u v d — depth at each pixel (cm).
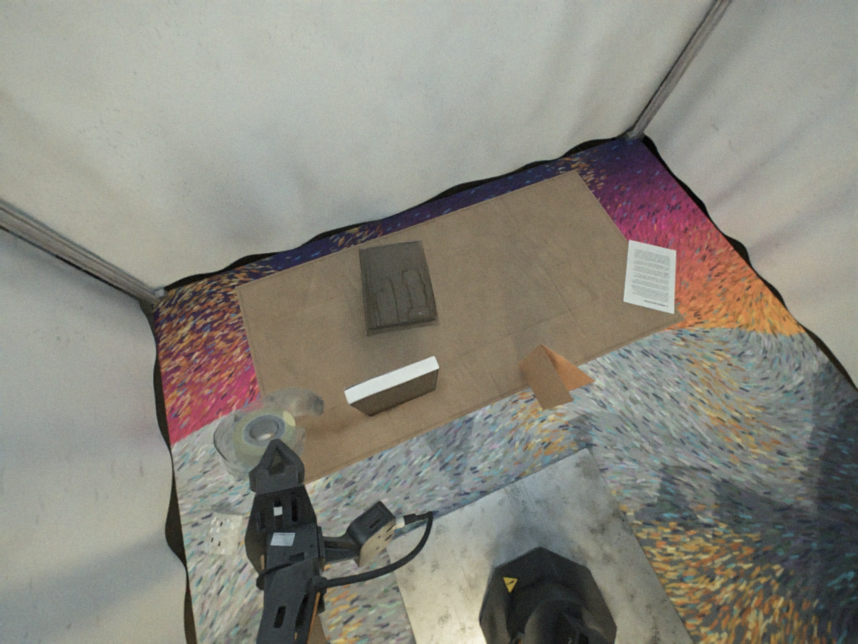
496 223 84.4
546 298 77.1
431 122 67.0
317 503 62.6
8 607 37.1
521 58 62.1
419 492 63.2
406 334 74.2
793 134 65.7
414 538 59.5
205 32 42.2
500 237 83.0
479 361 72.0
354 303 76.8
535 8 55.0
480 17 54.4
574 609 49.3
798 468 64.4
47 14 36.2
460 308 76.3
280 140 58.7
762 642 55.2
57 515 43.7
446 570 57.8
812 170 64.3
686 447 65.8
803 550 59.7
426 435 66.8
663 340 73.5
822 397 69.1
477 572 57.7
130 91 44.5
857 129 57.2
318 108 56.3
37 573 40.8
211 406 68.9
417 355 72.5
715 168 80.9
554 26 58.4
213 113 49.7
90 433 52.7
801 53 60.6
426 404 68.8
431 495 63.0
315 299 77.2
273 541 32.0
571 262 80.4
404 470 64.6
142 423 64.0
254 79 49.2
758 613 56.6
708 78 76.0
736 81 70.7
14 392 45.0
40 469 43.3
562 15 57.3
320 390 69.9
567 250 81.6
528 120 75.8
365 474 64.3
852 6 53.7
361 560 33.6
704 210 160.0
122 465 54.8
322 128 59.6
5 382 44.3
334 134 61.3
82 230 59.2
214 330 74.8
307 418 67.9
